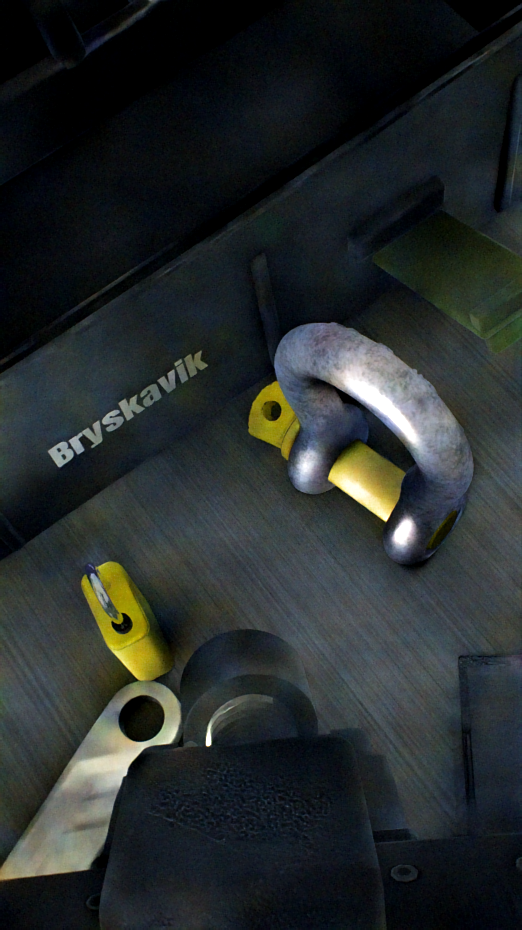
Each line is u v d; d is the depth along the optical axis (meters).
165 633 0.409
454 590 0.403
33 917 0.160
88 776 0.384
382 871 0.163
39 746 0.398
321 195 0.365
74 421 0.378
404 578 0.407
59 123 0.412
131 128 0.422
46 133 0.411
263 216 0.354
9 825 0.388
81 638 0.412
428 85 0.372
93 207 0.409
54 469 0.394
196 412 0.427
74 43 0.388
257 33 0.433
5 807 0.391
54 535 0.430
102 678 0.405
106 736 0.387
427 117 0.370
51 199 0.413
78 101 0.409
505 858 0.165
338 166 0.359
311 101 0.417
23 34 0.446
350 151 0.357
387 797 0.195
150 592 0.416
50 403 0.360
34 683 0.407
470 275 0.373
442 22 0.424
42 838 0.377
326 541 0.416
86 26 0.444
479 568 0.405
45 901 0.164
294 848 0.131
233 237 0.352
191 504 0.429
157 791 0.146
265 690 0.246
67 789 0.382
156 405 0.404
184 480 0.433
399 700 0.390
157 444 0.428
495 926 0.153
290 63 0.425
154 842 0.135
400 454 0.427
